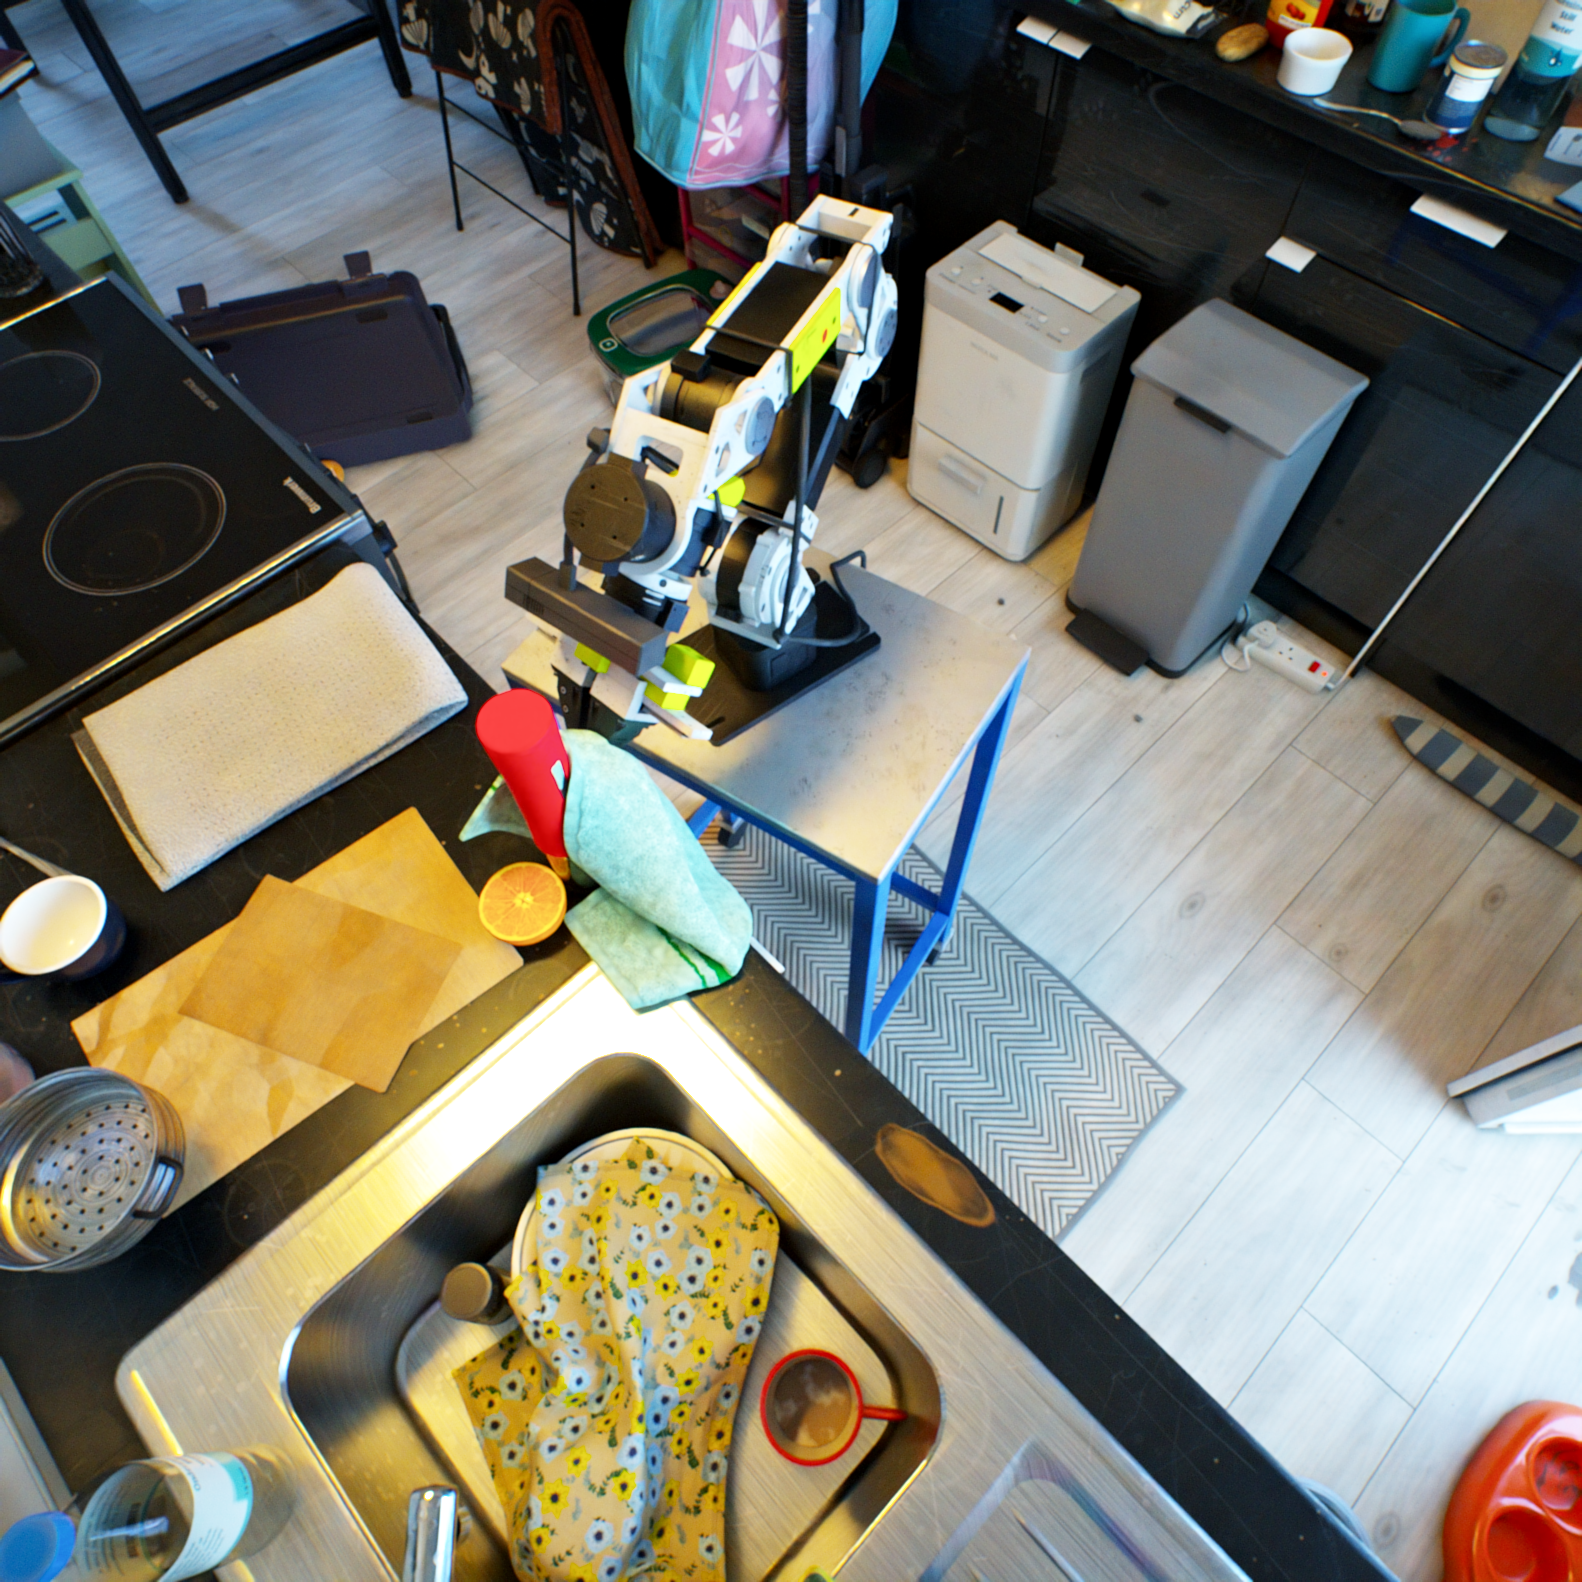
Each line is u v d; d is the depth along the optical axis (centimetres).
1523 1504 136.2
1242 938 181.5
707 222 246.4
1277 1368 149.0
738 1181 84.4
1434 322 152.8
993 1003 176.0
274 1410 69.4
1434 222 144.6
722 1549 74.5
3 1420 68.4
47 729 97.3
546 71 222.3
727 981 84.1
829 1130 78.2
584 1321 80.2
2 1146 70.7
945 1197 75.6
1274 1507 66.0
